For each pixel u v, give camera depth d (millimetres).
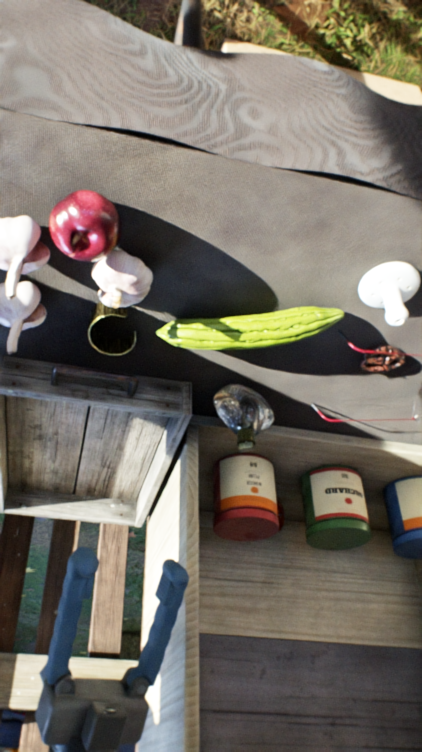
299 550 1008
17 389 664
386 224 523
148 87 485
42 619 1158
